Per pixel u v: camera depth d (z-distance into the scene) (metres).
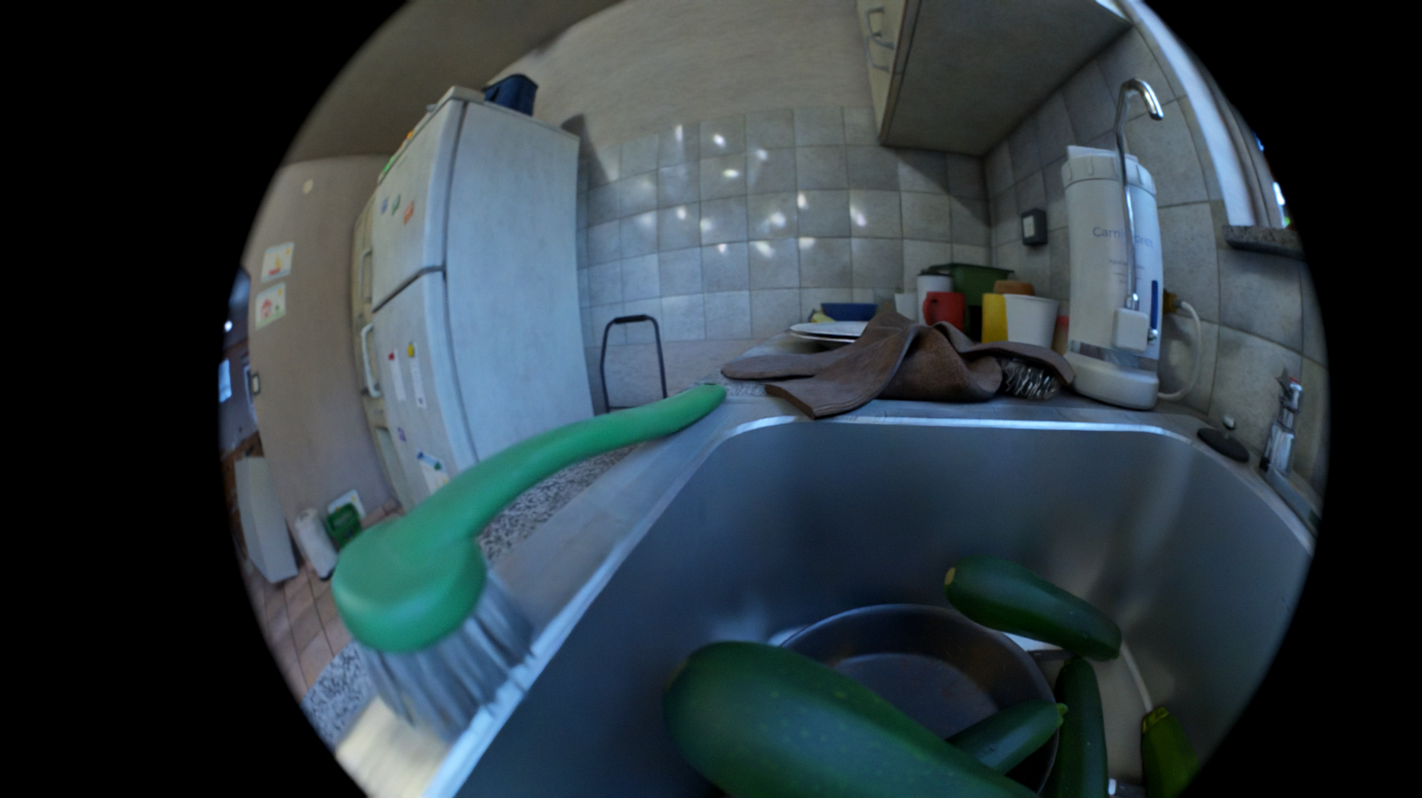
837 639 0.218
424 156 0.358
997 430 0.192
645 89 0.803
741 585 0.208
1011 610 0.167
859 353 0.253
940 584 0.228
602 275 1.064
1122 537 0.183
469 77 0.639
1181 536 0.123
